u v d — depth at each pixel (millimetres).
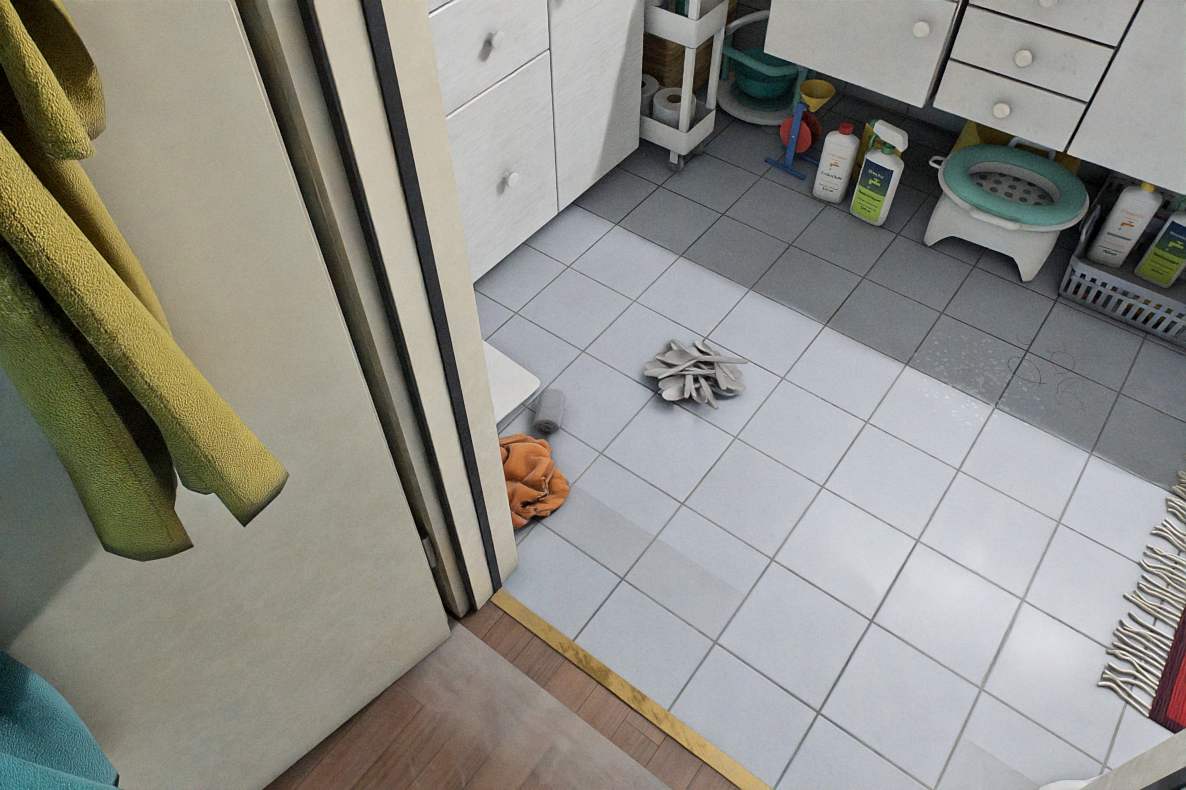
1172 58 1479
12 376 543
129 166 604
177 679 990
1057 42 1576
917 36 1686
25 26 478
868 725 1363
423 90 774
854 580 1525
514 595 1511
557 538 1584
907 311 1955
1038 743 1343
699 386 1790
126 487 624
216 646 1006
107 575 818
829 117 2457
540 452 1663
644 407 1781
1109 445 1710
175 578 887
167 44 574
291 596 1054
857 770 1320
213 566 918
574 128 1953
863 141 2173
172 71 586
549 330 1924
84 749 870
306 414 881
